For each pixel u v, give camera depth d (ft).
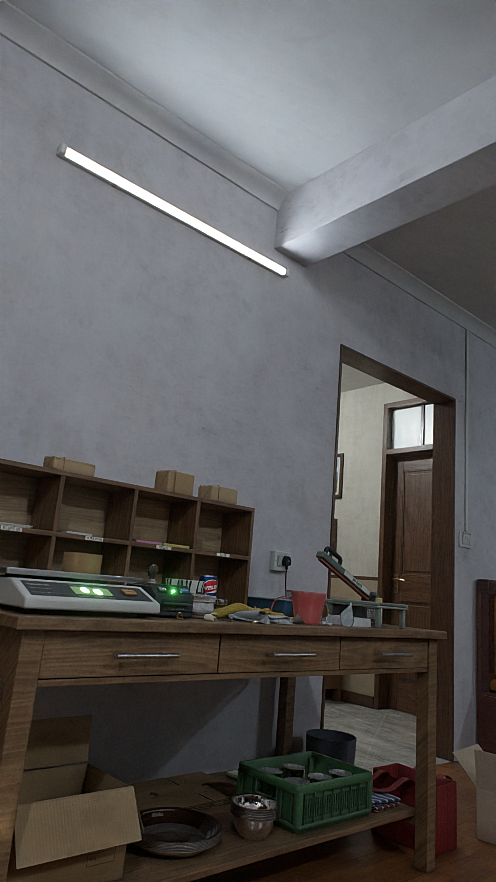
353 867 6.806
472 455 13.608
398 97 8.065
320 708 9.602
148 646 4.878
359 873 6.674
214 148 9.198
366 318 11.580
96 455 7.552
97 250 7.894
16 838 4.301
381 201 8.675
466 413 13.566
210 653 5.266
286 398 9.895
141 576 7.225
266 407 9.574
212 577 6.729
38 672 4.269
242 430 9.188
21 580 4.592
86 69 7.941
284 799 6.242
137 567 7.203
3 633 4.505
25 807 4.453
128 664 4.746
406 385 12.645
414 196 8.511
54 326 7.381
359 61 7.579
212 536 7.983
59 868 4.576
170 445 8.295
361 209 8.890
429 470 17.336
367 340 11.522
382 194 8.571
